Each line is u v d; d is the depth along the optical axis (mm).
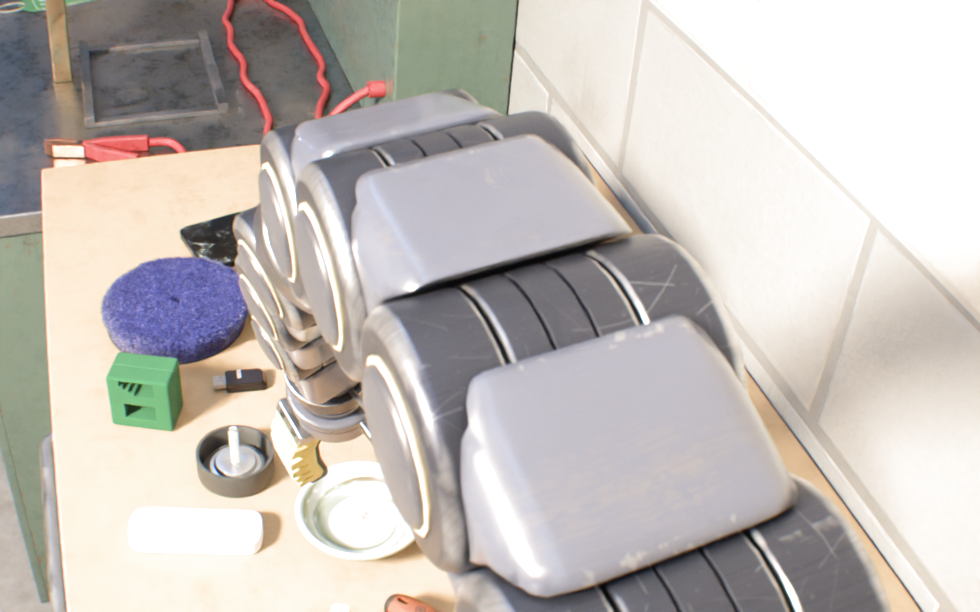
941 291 792
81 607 782
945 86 756
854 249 884
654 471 193
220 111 1650
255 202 1215
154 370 915
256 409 964
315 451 654
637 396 201
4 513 2124
